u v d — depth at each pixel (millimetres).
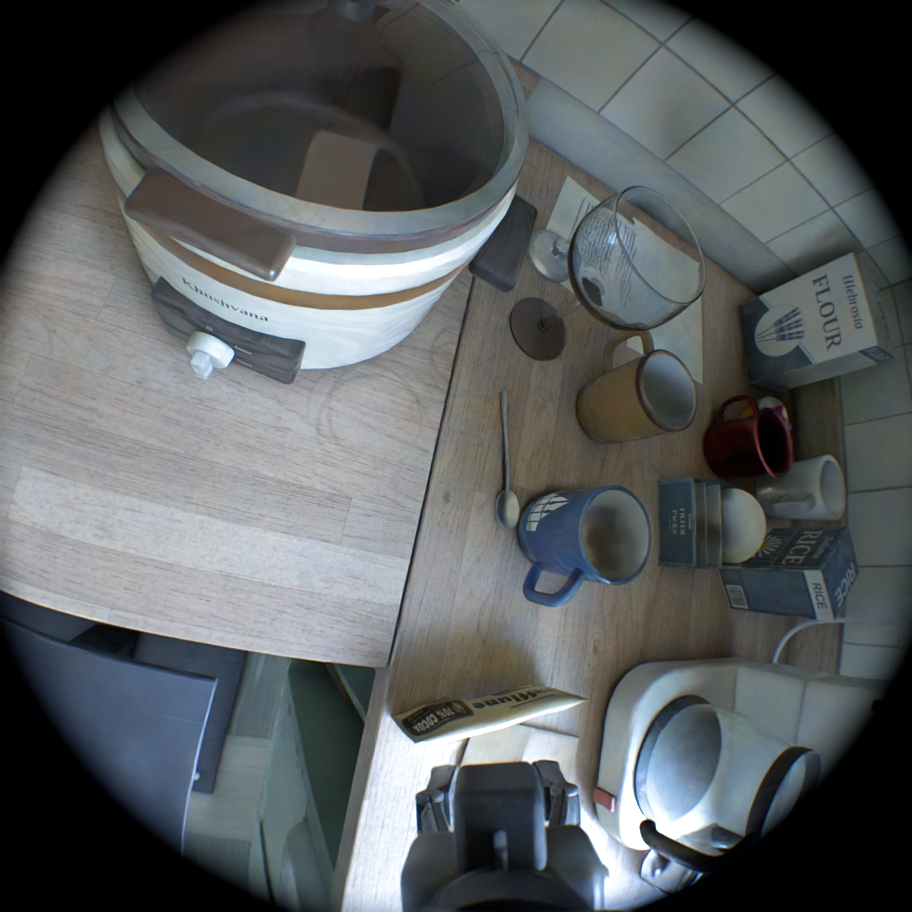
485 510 407
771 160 461
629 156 521
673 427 398
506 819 96
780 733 391
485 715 321
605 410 430
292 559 330
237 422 329
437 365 411
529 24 385
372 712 354
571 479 457
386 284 225
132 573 281
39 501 261
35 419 267
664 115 450
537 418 451
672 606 491
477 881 81
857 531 555
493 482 416
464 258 251
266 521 326
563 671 415
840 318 509
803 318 557
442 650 368
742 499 474
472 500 403
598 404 438
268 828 776
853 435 594
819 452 626
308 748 641
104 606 270
